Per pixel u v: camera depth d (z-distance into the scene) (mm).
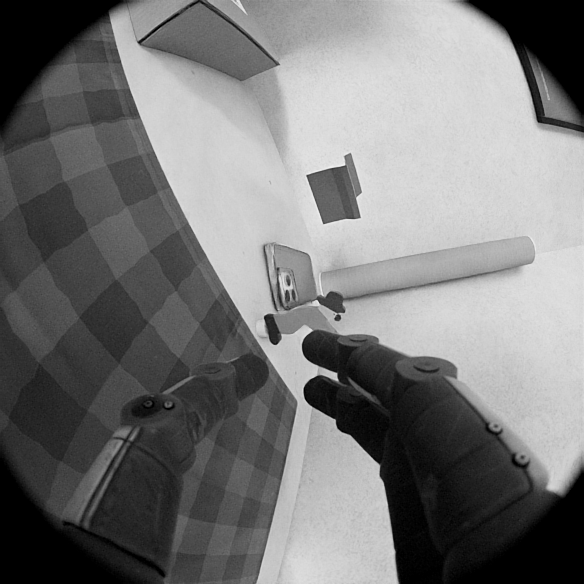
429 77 238
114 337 85
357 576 110
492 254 336
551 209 288
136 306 99
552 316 242
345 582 106
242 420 159
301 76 287
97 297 79
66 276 65
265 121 326
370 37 215
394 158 348
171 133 131
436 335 343
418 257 396
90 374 69
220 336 158
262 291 231
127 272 97
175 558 58
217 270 169
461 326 333
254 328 204
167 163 128
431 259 382
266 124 328
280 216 315
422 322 376
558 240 318
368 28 203
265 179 286
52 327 57
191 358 128
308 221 453
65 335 62
